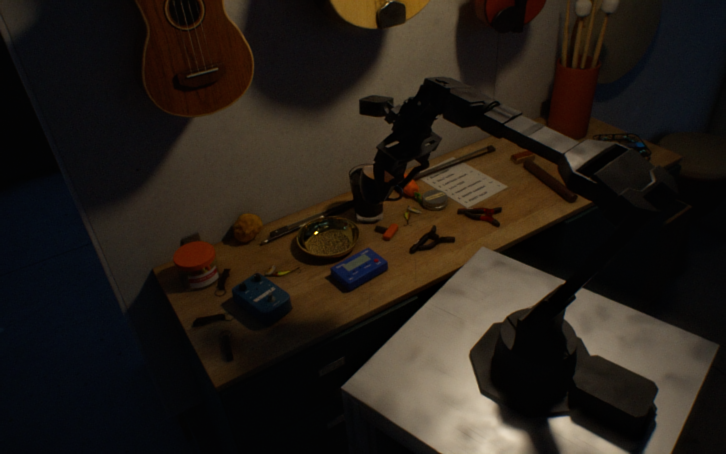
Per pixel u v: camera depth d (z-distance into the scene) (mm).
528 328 910
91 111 1119
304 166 1456
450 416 954
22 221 3070
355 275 1260
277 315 1188
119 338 2355
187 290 1293
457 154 1695
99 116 1131
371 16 1163
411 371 1032
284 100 1332
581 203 1467
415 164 1663
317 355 1176
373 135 1526
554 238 1492
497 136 820
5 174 3302
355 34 1346
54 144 1112
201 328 1198
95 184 1194
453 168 1634
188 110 1075
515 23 1402
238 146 1328
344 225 1427
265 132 1347
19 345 2357
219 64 1061
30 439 2000
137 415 2053
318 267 1329
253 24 1205
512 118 815
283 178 1440
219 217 1396
